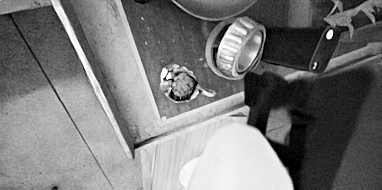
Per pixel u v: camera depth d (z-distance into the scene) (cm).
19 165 108.1
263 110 7.6
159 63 34.2
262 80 10.6
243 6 34.3
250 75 11.8
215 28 34.2
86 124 112.6
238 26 29.1
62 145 112.3
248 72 12.2
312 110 5.4
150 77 34.5
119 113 35.2
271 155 5.3
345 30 41.0
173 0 29.0
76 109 107.6
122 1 28.8
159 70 34.6
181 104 38.8
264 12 37.6
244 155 5.1
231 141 5.7
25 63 91.9
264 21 38.3
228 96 42.1
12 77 92.1
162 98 36.9
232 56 29.9
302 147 7.2
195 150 55.0
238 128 6.1
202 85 38.8
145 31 31.4
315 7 36.1
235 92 42.4
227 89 41.3
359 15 40.5
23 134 102.9
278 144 7.0
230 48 29.3
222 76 36.3
